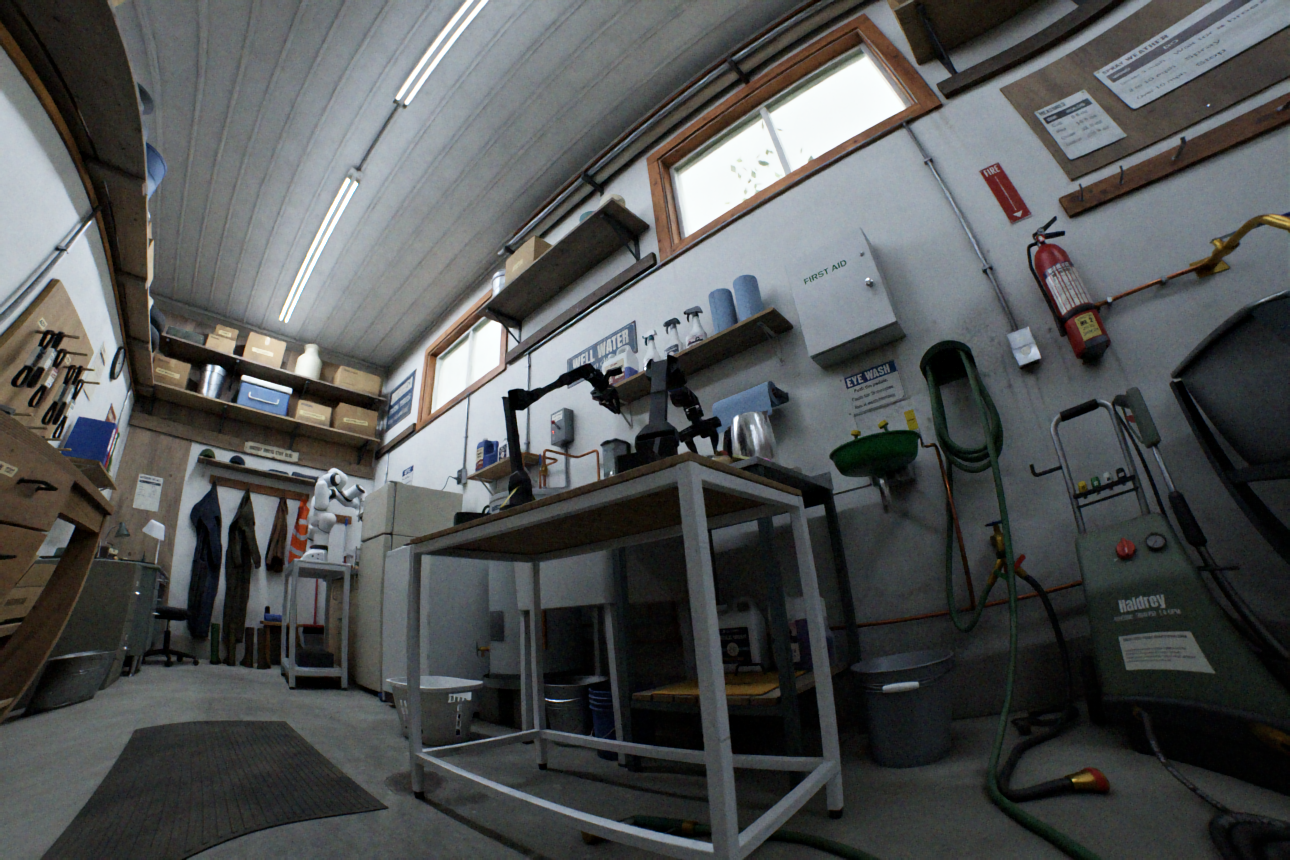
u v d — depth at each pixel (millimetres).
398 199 3534
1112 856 491
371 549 3142
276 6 1909
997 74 1561
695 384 2376
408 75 2550
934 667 1032
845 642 1599
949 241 1654
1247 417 772
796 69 2412
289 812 795
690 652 1772
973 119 1635
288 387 4859
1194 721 654
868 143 1979
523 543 1380
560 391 3143
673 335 2393
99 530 1451
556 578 1743
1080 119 1300
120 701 1609
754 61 2530
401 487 3224
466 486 3729
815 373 1942
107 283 2061
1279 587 835
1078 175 1299
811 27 2295
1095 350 1152
